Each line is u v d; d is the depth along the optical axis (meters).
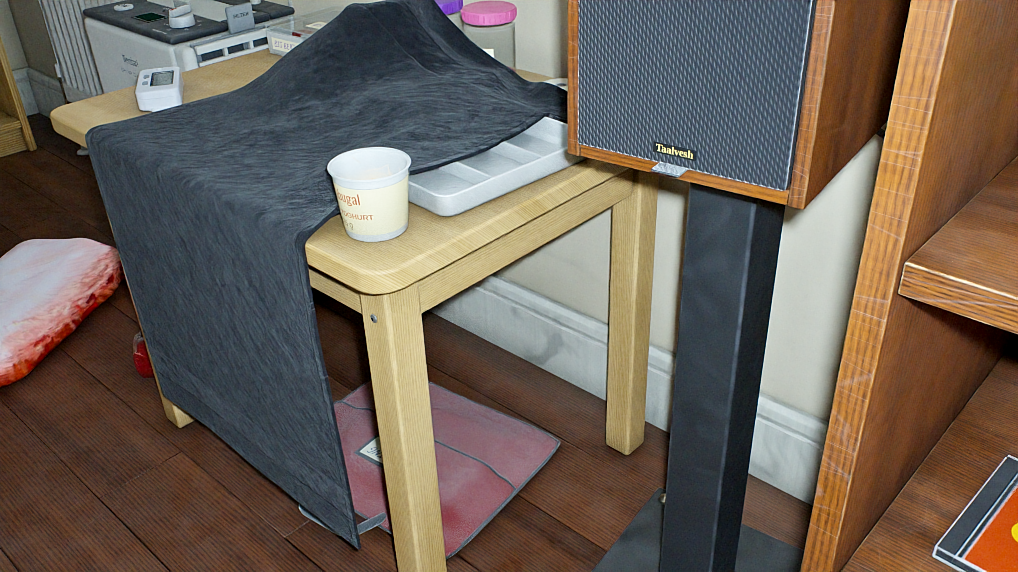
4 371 1.445
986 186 0.539
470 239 0.817
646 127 0.644
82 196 2.105
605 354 1.349
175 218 0.966
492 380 1.445
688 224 0.772
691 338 0.825
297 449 1.002
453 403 1.371
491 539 1.156
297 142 0.996
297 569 1.124
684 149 0.633
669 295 1.233
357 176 0.825
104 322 1.631
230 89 1.177
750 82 0.583
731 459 0.886
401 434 0.888
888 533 0.622
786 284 1.094
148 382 1.470
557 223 0.979
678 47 0.602
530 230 0.947
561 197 0.900
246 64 1.269
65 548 1.166
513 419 1.344
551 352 1.436
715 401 0.841
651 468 1.259
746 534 1.121
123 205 1.056
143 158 0.973
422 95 1.024
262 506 1.220
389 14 1.100
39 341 1.515
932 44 0.407
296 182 0.895
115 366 1.512
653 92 0.628
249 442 1.102
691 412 0.865
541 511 1.196
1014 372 0.772
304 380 0.912
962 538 0.603
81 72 2.071
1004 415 0.724
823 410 1.133
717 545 0.937
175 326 1.114
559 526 1.172
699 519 0.923
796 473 1.185
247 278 0.906
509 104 1.007
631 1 0.608
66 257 1.673
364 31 1.096
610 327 1.195
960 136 0.468
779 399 1.174
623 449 1.279
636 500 1.207
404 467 0.911
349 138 0.985
